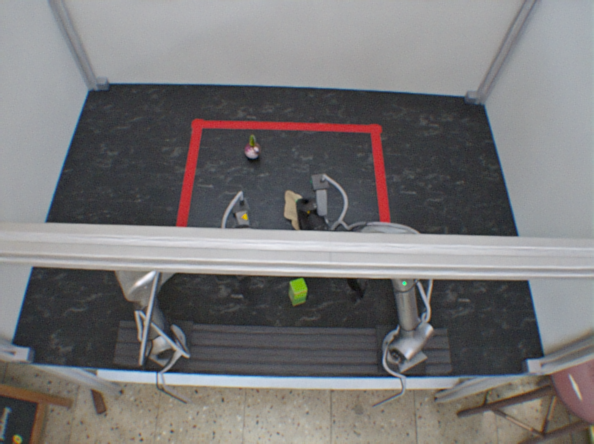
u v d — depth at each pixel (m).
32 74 1.258
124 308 1.265
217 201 1.448
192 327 1.207
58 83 1.423
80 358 1.189
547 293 1.249
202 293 1.298
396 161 1.556
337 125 1.622
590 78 1.058
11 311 1.197
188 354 0.965
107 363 1.188
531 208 1.357
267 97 1.674
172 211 1.424
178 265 0.499
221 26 1.456
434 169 1.547
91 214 1.406
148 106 1.632
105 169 1.491
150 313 0.760
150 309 0.763
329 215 1.441
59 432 1.875
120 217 1.405
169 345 1.051
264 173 1.508
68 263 0.494
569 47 1.144
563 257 0.496
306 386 1.813
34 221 1.320
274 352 1.187
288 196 1.458
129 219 1.403
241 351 1.184
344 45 1.524
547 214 1.266
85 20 1.417
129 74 1.645
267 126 1.606
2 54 1.098
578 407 1.314
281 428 1.941
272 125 1.609
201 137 1.571
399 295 0.944
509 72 1.501
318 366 1.174
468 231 1.434
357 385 1.822
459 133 1.633
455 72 1.617
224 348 1.186
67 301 1.265
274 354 1.184
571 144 1.149
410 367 1.175
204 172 1.500
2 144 1.134
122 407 1.947
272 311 1.282
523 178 1.410
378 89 1.711
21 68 1.196
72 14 1.392
